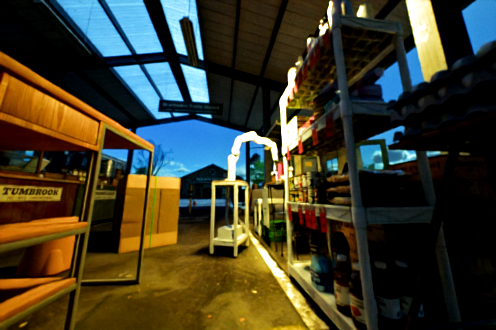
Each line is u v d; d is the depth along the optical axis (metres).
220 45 5.898
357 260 1.346
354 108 0.783
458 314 0.667
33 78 0.601
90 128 0.833
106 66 6.250
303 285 1.127
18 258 1.804
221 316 0.921
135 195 2.132
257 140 2.272
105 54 6.159
